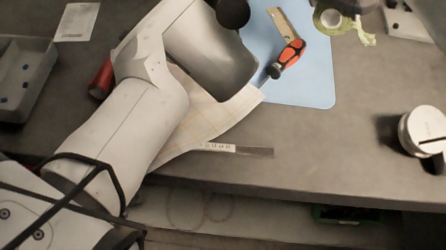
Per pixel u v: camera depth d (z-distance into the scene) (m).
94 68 0.647
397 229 1.201
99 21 0.718
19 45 0.649
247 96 0.606
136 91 0.320
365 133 0.600
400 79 0.675
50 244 0.206
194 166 0.549
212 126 0.584
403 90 0.660
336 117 0.615
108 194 0.274
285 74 0.660
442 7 0.231
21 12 0.728
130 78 0.333
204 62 0.384
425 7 0.246
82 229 0.222
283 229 1.187
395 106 0.637
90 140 0.283
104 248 0.218
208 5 0.422
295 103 0.624
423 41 0.742
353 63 0.690
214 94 0.408
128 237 0.228
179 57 0.388
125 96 0.316
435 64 0.707
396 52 0.717
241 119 0.602
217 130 0.581
